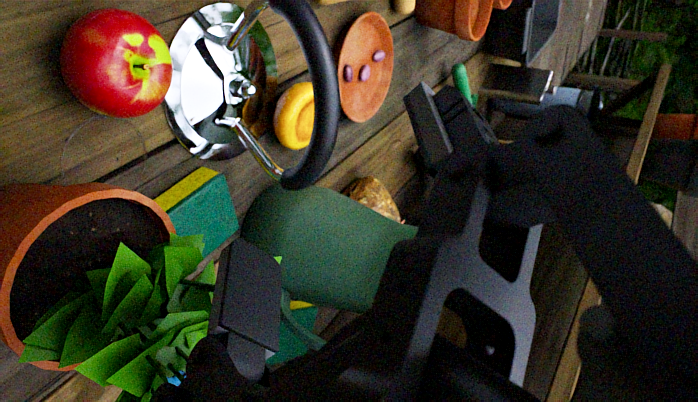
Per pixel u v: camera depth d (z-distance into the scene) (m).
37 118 0.345
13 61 0.324
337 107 0.422
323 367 0.102
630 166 0.838
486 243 0.114
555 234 0.961
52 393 0.413
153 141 0.431
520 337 0.101
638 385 0.066
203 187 0.451
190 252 0.275
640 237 0.068
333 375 0.099
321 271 0.509
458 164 0.102
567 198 0.080
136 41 0.336
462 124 0.119
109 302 0.248
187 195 0.443
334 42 0.622
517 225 0.107
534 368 0.710
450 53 0.955
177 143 0.457
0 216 0.293
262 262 0.175
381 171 0.830
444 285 0.088
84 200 0.283
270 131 0.561
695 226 0.963
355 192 0.713
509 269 0.105
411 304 0.085
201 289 0.300
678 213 1.001
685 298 0.060
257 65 0.502
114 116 0.355
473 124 0.116
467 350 0.107
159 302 0.261
